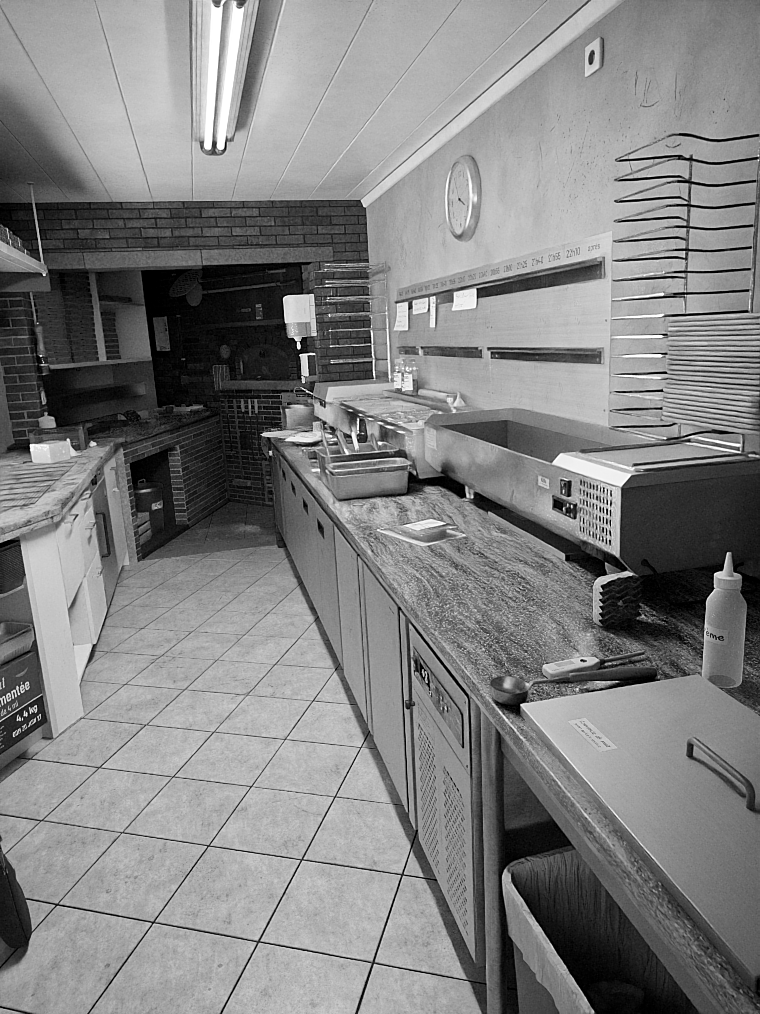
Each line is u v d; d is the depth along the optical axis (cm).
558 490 182.8
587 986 148.1
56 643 289.3
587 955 146.9
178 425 582.9
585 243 233.1
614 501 157.9
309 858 214.8
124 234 471.4
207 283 620.2
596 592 148.4
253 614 408.7
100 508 406.8
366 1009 165.7
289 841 222.5
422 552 207.9
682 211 186.7
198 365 683.4
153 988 174.0
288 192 464.4
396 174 417.6
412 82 272.4
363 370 528.0
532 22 224.2
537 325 271.5
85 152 345.5
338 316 506.8
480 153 306.2
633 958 147.5
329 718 293.0
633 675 125.9
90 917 196.8
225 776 257.5
